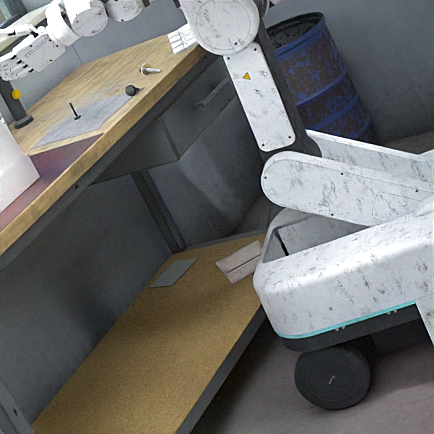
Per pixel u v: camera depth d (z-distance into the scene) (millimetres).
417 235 2524
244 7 2583
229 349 2929
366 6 4018
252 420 2899
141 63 3249
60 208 2571
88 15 2376
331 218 2932
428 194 2621
